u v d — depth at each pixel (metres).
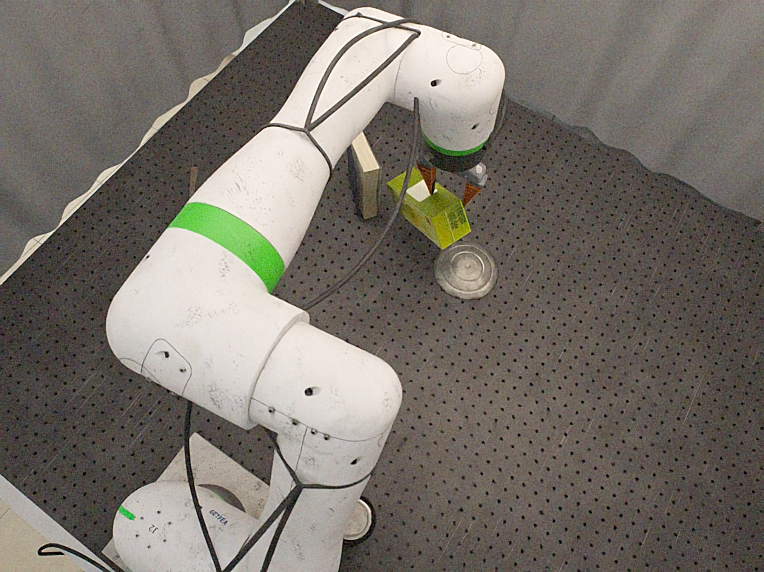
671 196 1.310
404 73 0.694
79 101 1.103
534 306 1.185
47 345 1.113
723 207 1.406
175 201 1.257
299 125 0.628
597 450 1.070
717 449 1.077
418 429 1.074
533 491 1.036
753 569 0.992
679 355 1.153
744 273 1.235
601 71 1.217
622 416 1.098
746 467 1.065
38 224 1.179
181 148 1.315
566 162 1.338
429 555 0.986
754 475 1.059
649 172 1.336
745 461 1.070
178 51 1.295
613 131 1.320
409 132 1.357
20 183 1.081
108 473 1.021
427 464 1.049
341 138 0.662
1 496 1.000
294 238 0.601
